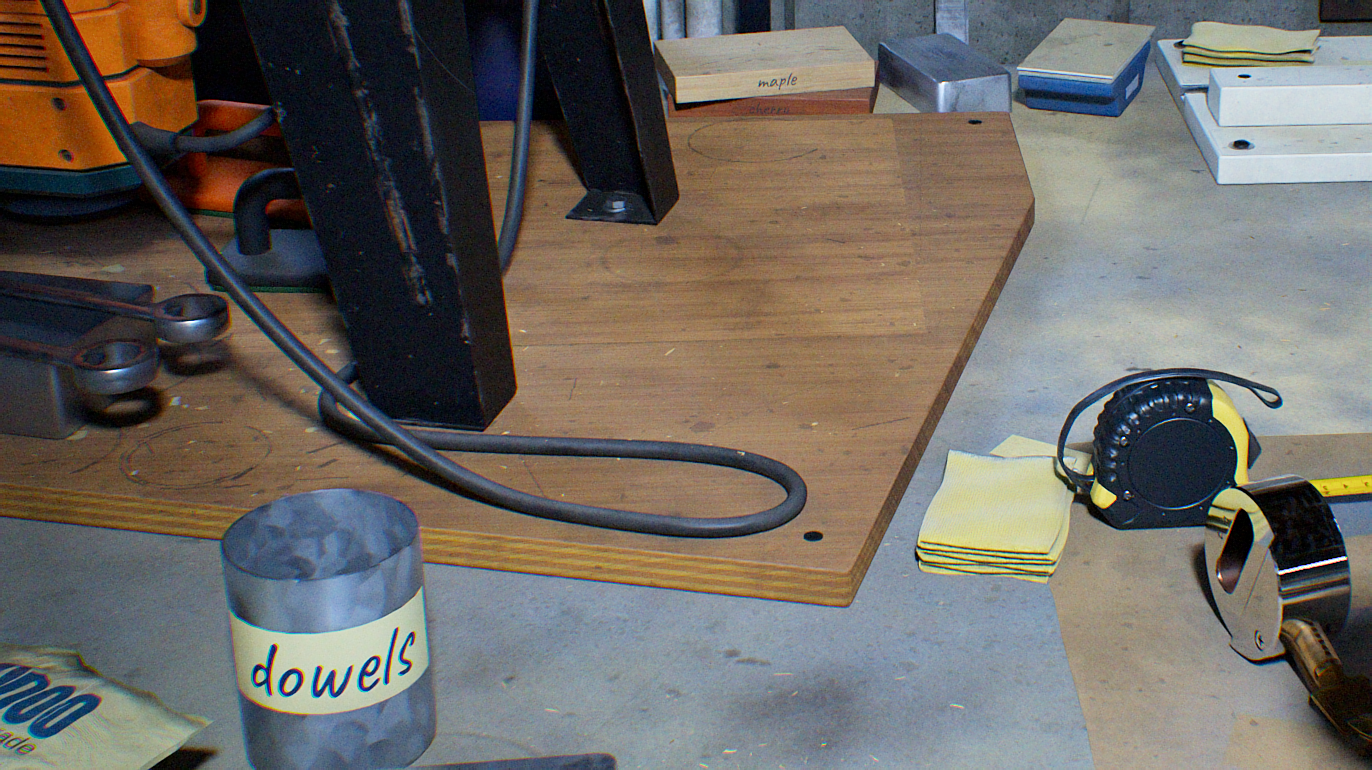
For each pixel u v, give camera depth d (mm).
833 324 1300
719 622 1048
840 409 1202
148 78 1269
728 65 1669
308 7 1117
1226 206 1523
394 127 1130
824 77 1674
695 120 1618
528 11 1374
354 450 1159
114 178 1266
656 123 1436
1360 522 1133
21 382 1160
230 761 948
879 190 1493
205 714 979
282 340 1098
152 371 1133
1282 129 1600
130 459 1150
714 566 1064
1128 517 1119
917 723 974
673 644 1031
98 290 1241
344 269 1160
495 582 1079
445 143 1143
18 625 1044
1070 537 1118
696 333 1288
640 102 1411
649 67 1428
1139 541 1115
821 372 1243
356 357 1176
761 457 1134
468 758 950
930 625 1046
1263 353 1313
